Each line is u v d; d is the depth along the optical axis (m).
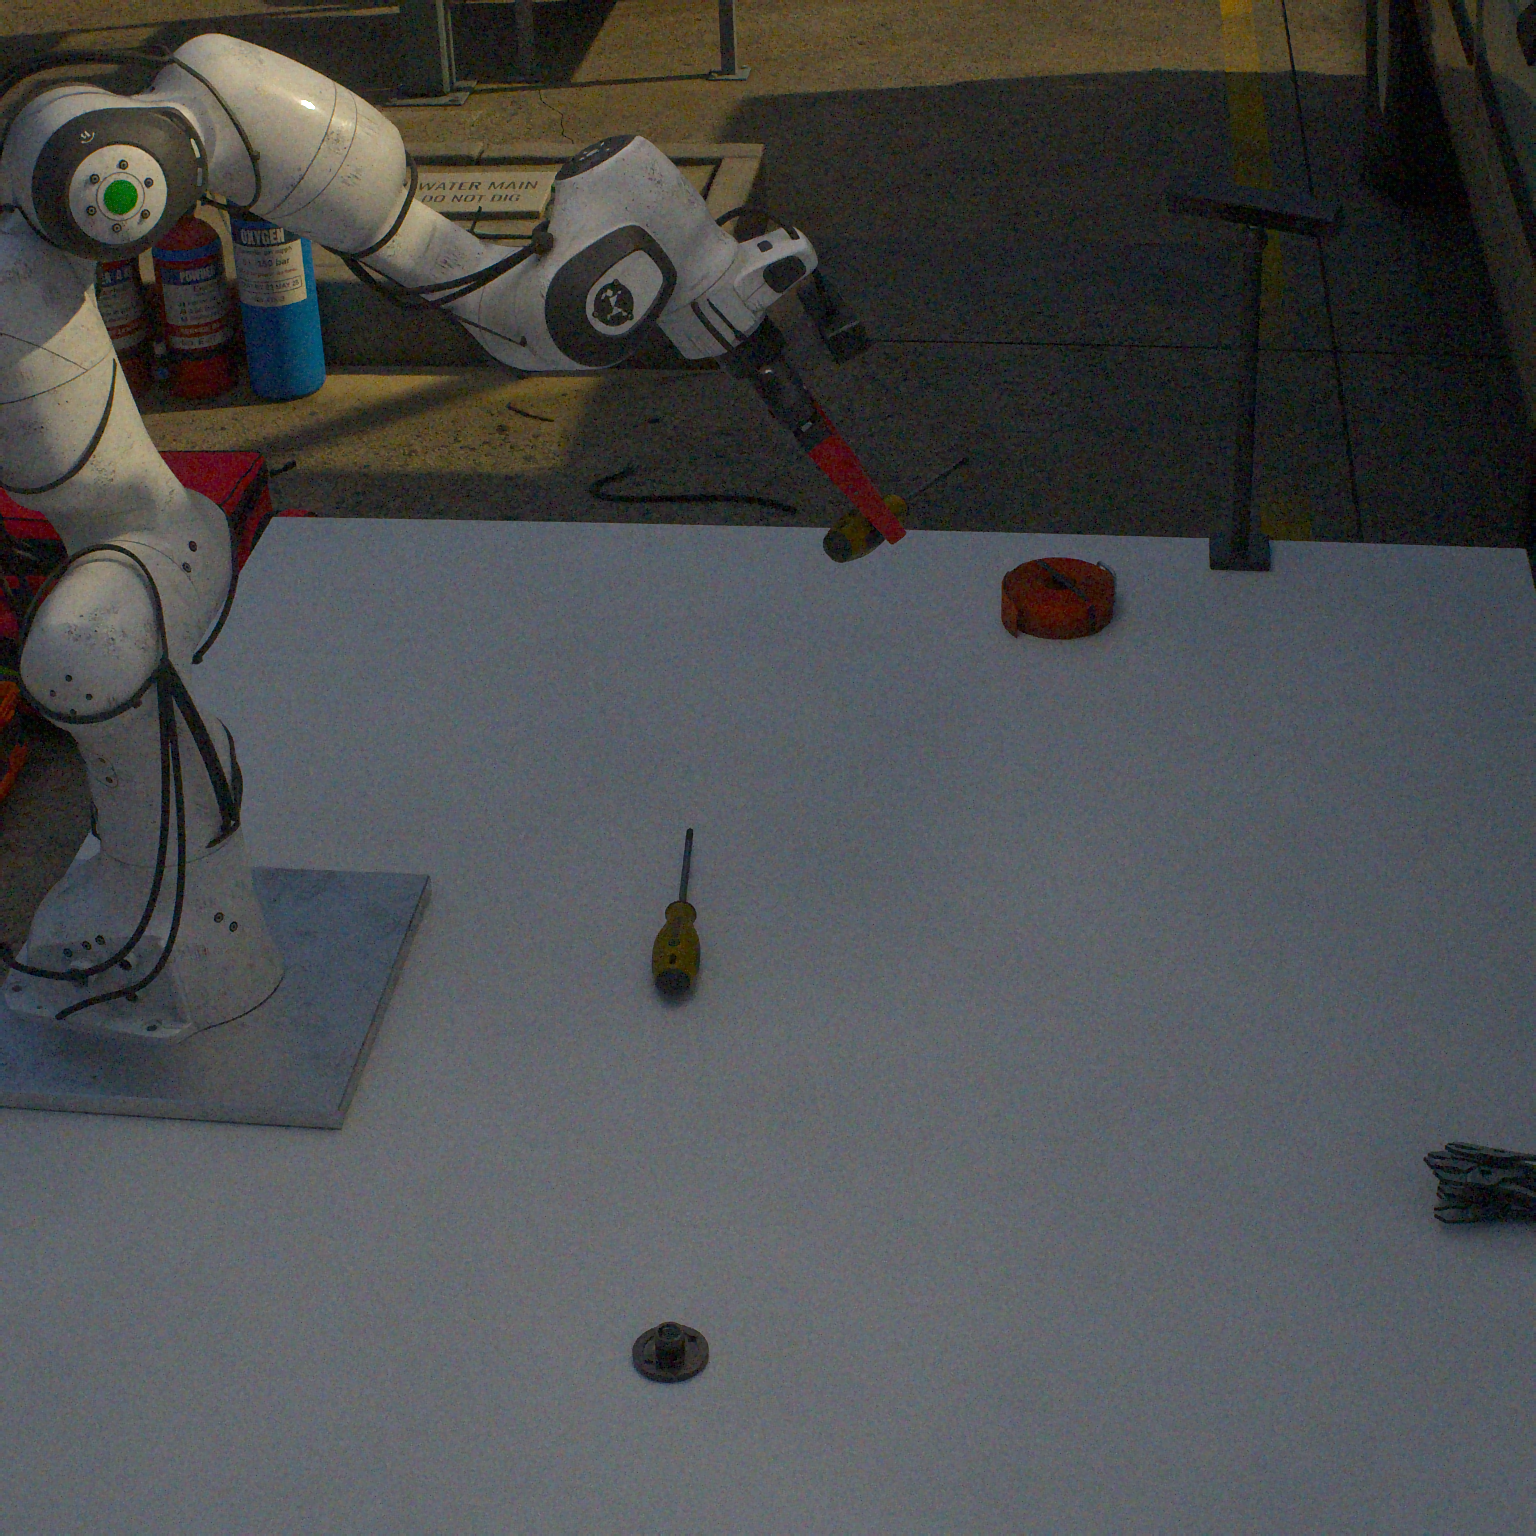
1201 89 6.471
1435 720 2.555
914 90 6.512
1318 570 2.805
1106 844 2.403
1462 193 5.864
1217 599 2.761
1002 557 2.849
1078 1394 1.848
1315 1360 1.865
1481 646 2.667
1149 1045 2.165
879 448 4.879
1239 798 2.456
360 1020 2.196
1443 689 2.601
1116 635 2.707
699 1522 1.763
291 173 1.960
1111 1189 2.024
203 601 2.073
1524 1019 2.172
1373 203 5.821
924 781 2.498
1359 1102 2.095
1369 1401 1.829
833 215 5.835
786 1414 1.843
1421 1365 1.855
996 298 5.429
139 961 2.165
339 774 2.541
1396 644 2.675
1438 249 5.596
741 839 2.429
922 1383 1.863
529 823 2.462
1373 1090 2.107
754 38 6.895
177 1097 2.119
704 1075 2.154
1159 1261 1.956
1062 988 2.232
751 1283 1.953
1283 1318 1.901
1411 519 4.595
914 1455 1.807
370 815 2.481
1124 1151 2.059
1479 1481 1.762
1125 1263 1.956
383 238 2.054
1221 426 4.914
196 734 2.039
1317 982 2.225
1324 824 2.417
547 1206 2.029
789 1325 1.916
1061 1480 1.782
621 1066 2.167
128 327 5.114
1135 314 5.345
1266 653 2.668
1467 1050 2.143
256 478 4.225
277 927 2.307
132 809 2.105
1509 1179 1.955
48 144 1.863
